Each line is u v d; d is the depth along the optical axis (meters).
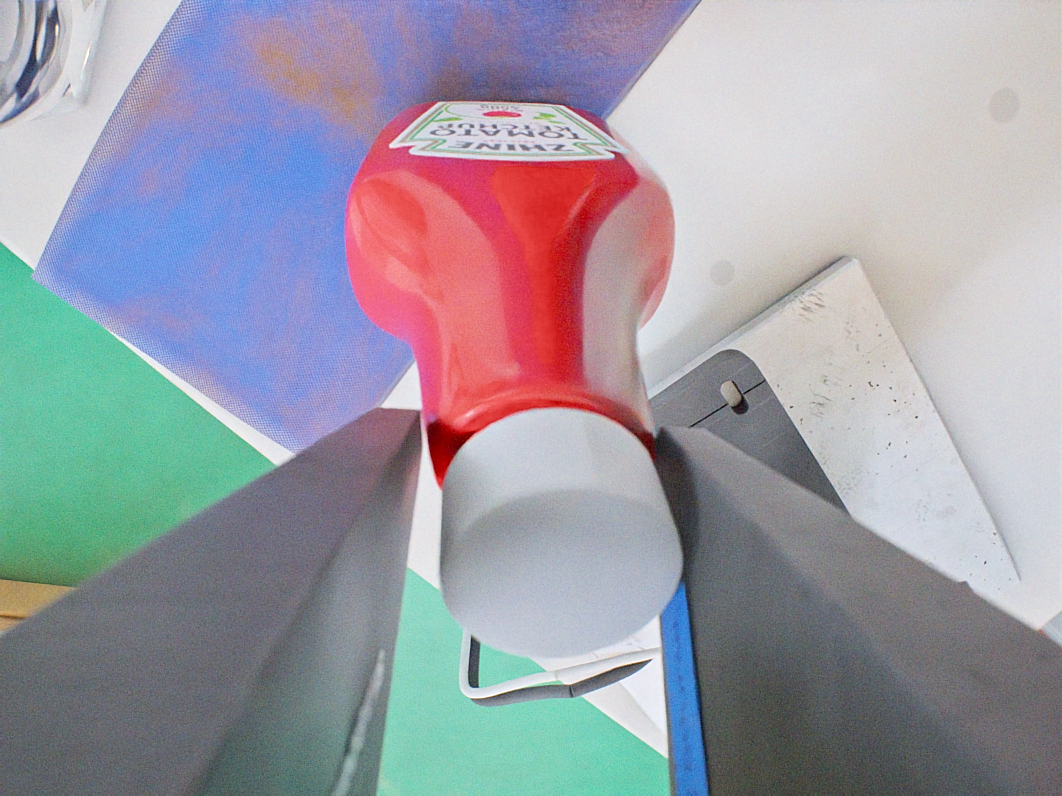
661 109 0.256
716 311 0.281
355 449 0.076
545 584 0.080
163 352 0.280
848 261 0.266
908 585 0.050
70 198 0.261
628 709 0.349
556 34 0.244
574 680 0.342
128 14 0.241
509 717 1.421
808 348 0.275
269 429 0.293
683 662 0.079
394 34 0.243
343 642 0.054
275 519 0.054
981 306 0.281
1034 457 0.305
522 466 0.076
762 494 0.071
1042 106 0.255
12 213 0.264
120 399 1.182
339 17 0.241
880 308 0.270
